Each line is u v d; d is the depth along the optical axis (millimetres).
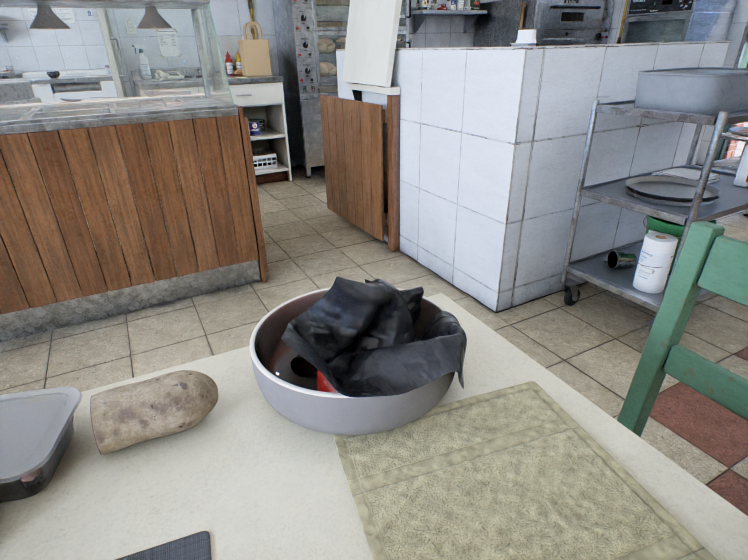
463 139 2073
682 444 1435
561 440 473
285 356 597
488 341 640
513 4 4675
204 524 403
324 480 441
